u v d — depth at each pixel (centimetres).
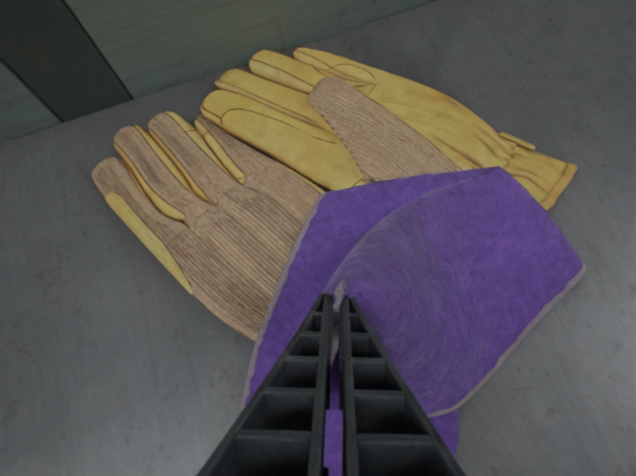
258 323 25.8
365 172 29.1
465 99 33.2
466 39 35.4
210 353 27.5
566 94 32.6
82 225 31.9
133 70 34.0
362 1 35.3
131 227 29.4
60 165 34.1
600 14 35.2
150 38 32.1
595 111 31.8
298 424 10.1
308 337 12.8
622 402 24.5
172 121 33.0
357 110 30.9
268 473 8.7
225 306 26.3
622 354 25.4
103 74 33.2
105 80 33.7
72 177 33.6
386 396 9.8
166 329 28.3
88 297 29.7
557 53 34.1
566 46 34.3
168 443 25.7
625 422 24.1
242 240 27.7
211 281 27.0
